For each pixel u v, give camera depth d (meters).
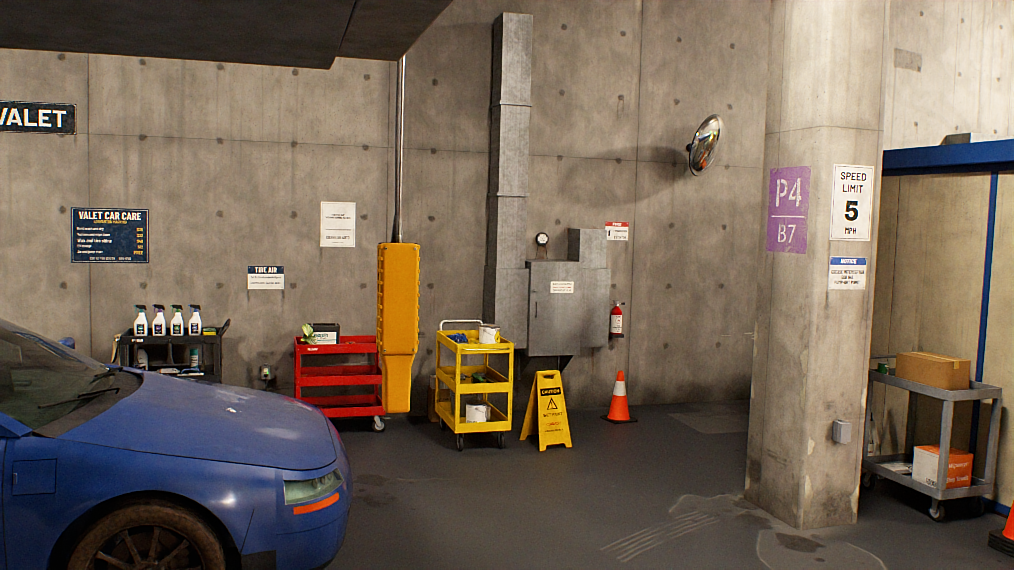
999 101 9.029
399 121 1.536
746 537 4.639
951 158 5.308
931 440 5.596
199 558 3.284
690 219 7.940
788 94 4.858
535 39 7.291
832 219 4.618
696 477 5.732
